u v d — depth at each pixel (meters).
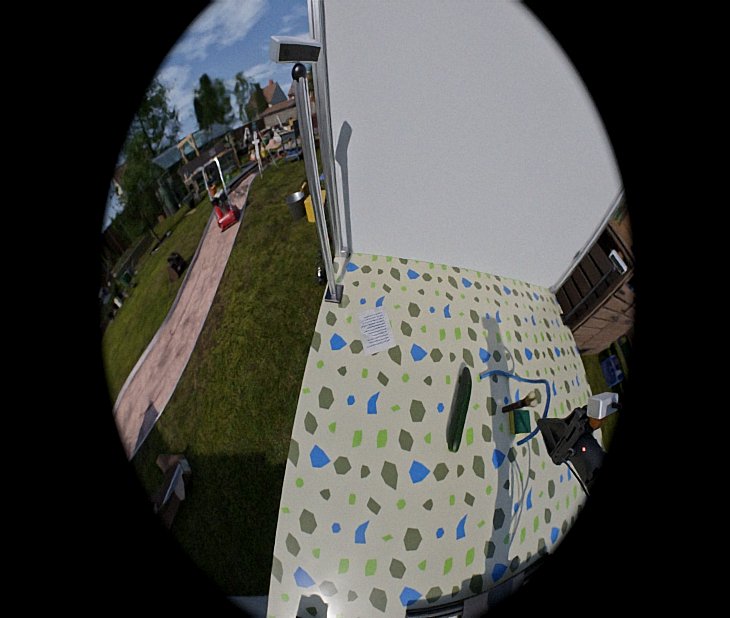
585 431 0.079
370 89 0.281
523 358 0.393
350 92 0.288
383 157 0.395
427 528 0.206
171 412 0.700
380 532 0.210
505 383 0.361
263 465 0.719
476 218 0.457
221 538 0.371
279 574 0.133
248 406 0.905
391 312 0.504
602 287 0.376
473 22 0.127
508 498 0.198
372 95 0.290
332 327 0.476
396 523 0.219
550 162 0.244
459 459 0.280
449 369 0.403
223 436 0.754
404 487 0.262
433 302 0.524
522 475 0.216
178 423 0.681
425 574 0.147
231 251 1.869
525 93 0.175
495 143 0.291
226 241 2.144
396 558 0.175
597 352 0.807
